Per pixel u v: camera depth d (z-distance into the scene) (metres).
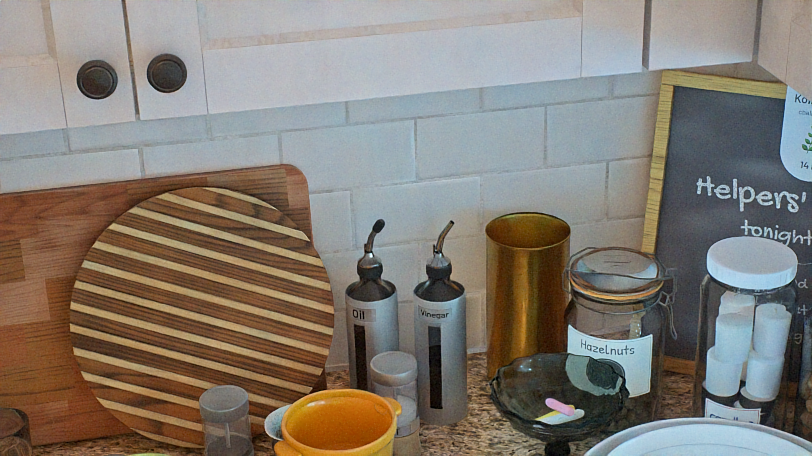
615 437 1.325
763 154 1.528
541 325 1.540
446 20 1.164
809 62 1.127
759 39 1.246
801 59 1.140
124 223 1.466
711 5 1.201
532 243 1.598
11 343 1.486
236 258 1.486
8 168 1.465
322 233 1.572
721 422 1.345
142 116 1.141
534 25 1.176
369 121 1.526
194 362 1.487
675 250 1.593
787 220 1.529
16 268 1.472
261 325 1.501
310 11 1.138
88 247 1.483
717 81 1.528
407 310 1.637
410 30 1.157
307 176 1.537
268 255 1.496
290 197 1.513
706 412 1.456
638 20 1.193
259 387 1.506
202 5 1.116
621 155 1.606
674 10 1.196
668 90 1.555
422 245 1.604
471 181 1.582
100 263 1.465
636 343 1.445
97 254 1.464
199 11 1.115
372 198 1.565
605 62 1.204
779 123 1.514
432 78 1.178
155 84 1.105
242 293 1.494
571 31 1.185
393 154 1.547
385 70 1.166
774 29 1.184
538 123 1.567
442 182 1.575
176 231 1.476
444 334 1.483
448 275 1.473
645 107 1.586
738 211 1.552
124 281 1.471
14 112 1.118
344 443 1.400
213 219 1.482
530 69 1.193
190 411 1.494
